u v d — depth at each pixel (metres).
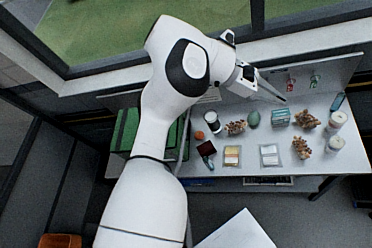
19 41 0.992
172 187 0.264
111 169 1.137
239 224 0.886
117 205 0.240
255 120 0.940
